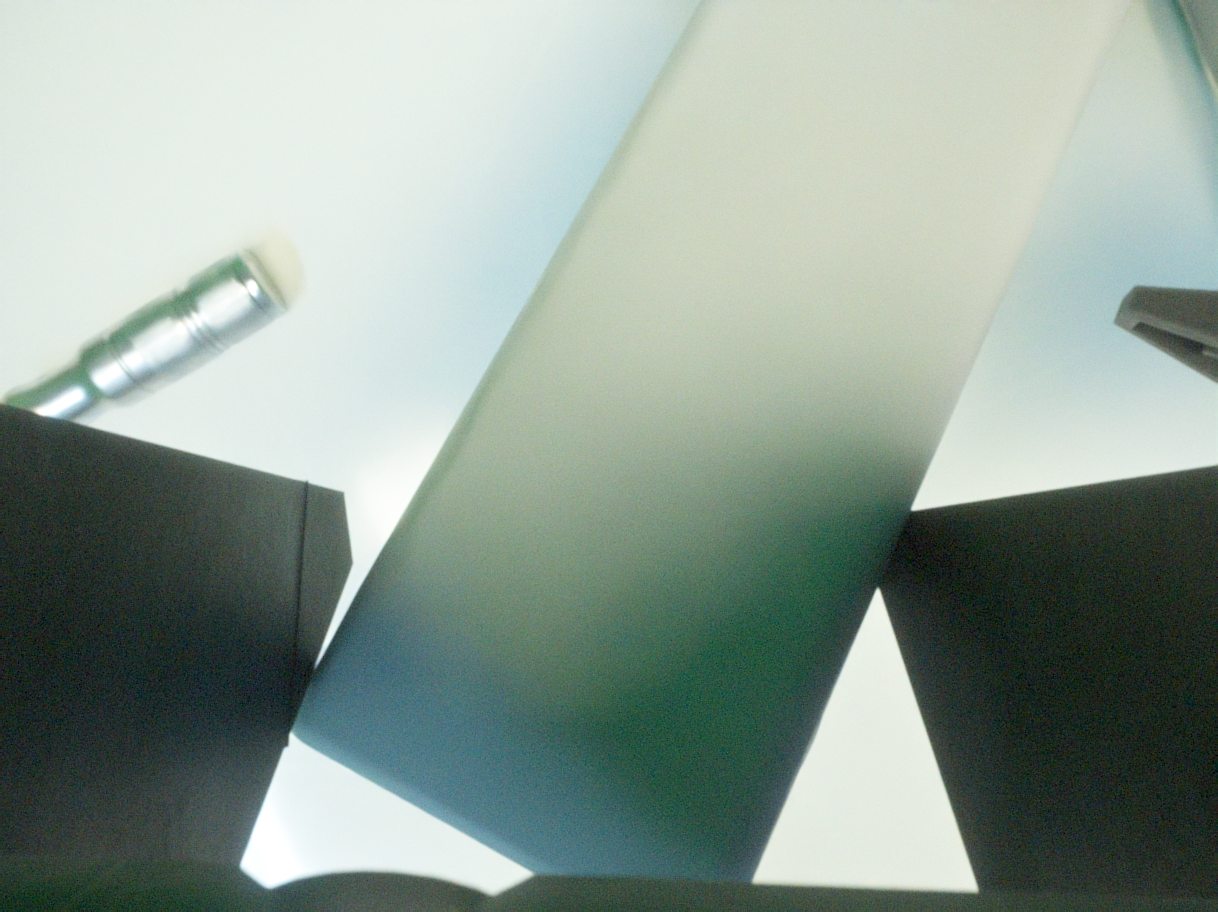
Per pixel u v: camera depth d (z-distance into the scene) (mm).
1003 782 86
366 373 374
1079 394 391
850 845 398
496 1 368
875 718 395
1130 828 66
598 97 372
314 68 366
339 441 375
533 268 375
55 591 58
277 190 368
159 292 368
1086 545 73
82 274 366
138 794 70
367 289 372
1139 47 383
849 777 396
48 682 58
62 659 59
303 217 369
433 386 376
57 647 58
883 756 396
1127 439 393
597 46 371
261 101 366
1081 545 74
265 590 94
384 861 387
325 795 384
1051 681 78
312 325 372
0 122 361
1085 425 392
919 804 398
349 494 377
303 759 382
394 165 370
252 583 90
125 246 366
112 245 366
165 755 74
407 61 368
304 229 369
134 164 364
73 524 60
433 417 377
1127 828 66
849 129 124
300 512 104
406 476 378
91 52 361
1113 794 68
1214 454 396
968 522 97
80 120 362
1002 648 88
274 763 99
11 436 53
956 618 99
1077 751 74
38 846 57
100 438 62
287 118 366
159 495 71
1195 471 60
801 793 395
